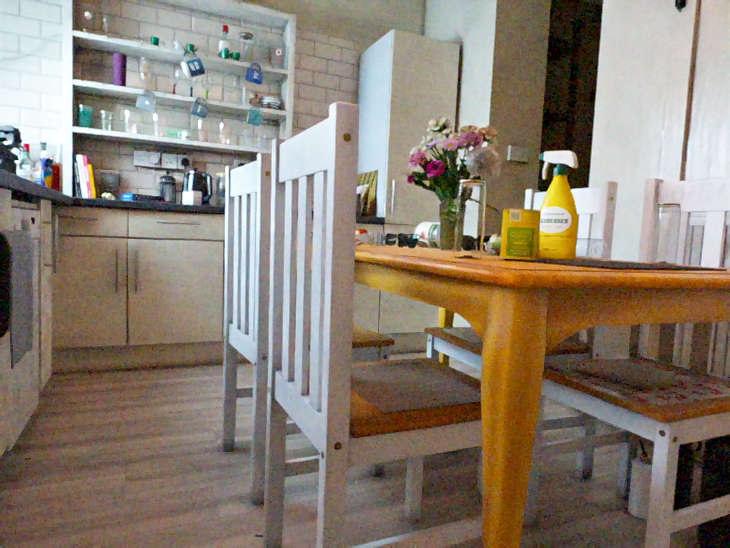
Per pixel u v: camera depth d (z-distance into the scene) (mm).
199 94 3191
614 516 1469
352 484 1584
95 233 2543
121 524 1315
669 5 1989
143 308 2667
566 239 1240
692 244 1827
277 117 3309
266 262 1397
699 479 1734
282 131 3343
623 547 1320
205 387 2477
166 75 3104
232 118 3290
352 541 1290
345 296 835
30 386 1720
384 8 3664
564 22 3581
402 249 1549
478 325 840
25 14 2784
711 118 1859
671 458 1032
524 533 1362
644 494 1456
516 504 793
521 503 797
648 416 1046
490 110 3073
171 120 3137
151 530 1296
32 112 2837
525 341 749
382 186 3231
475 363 1603
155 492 1481
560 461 1825
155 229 2657
